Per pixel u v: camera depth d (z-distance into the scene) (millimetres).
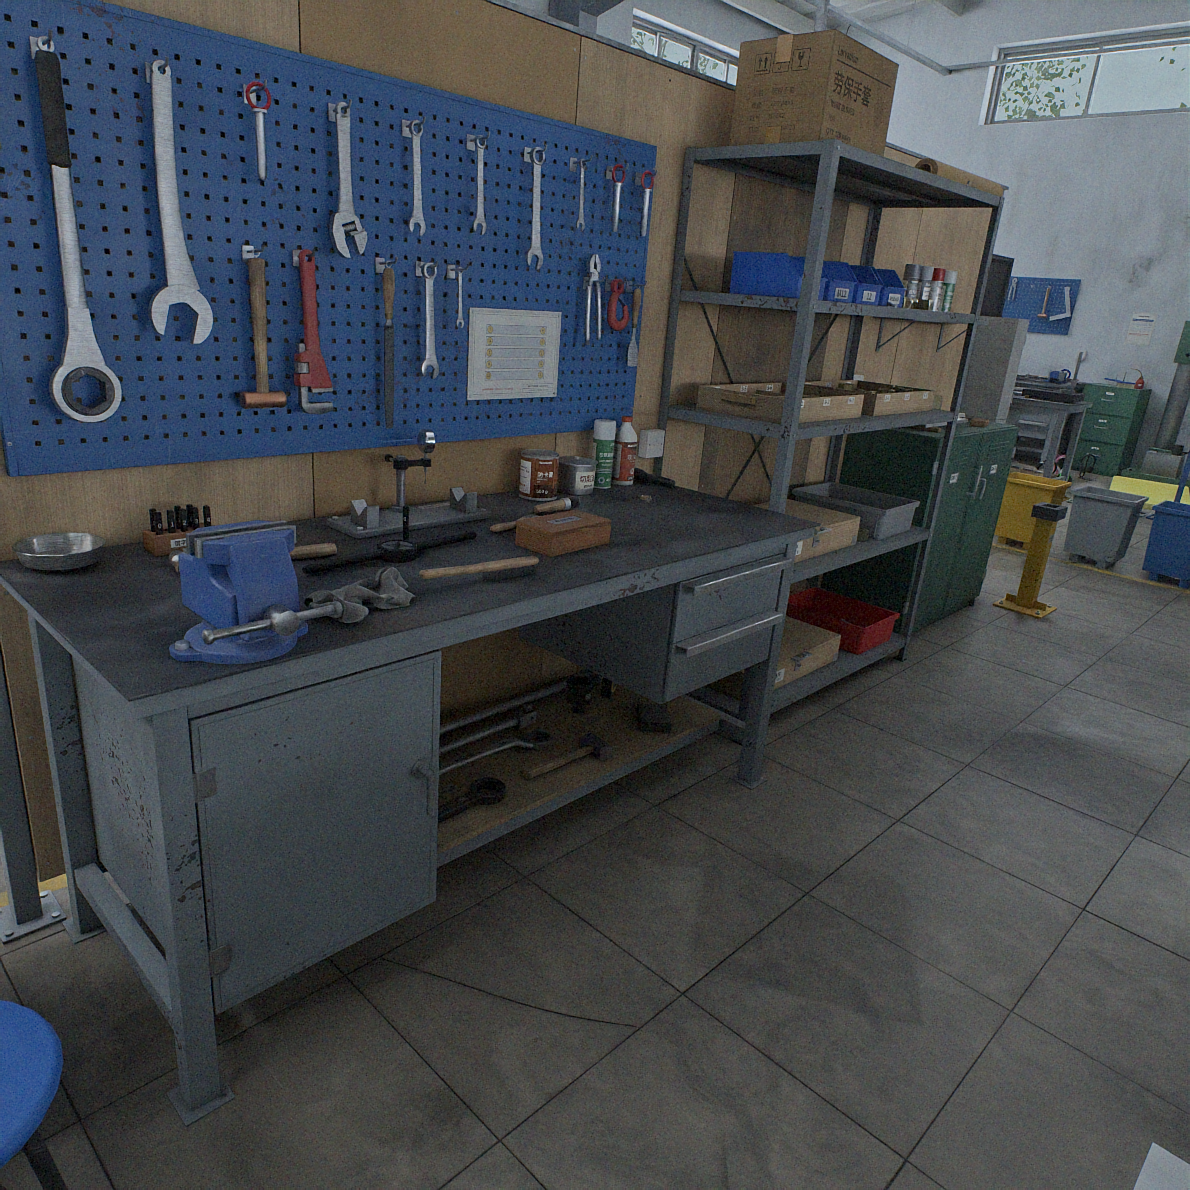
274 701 1381
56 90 1431
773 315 3169
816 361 3466
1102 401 8633
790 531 2300
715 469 3186
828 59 2329
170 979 1428
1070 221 8947
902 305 3077
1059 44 8848
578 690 2553
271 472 1966
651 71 2426
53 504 1669
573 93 2259
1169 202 8344
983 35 9183
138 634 1364
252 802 1406
